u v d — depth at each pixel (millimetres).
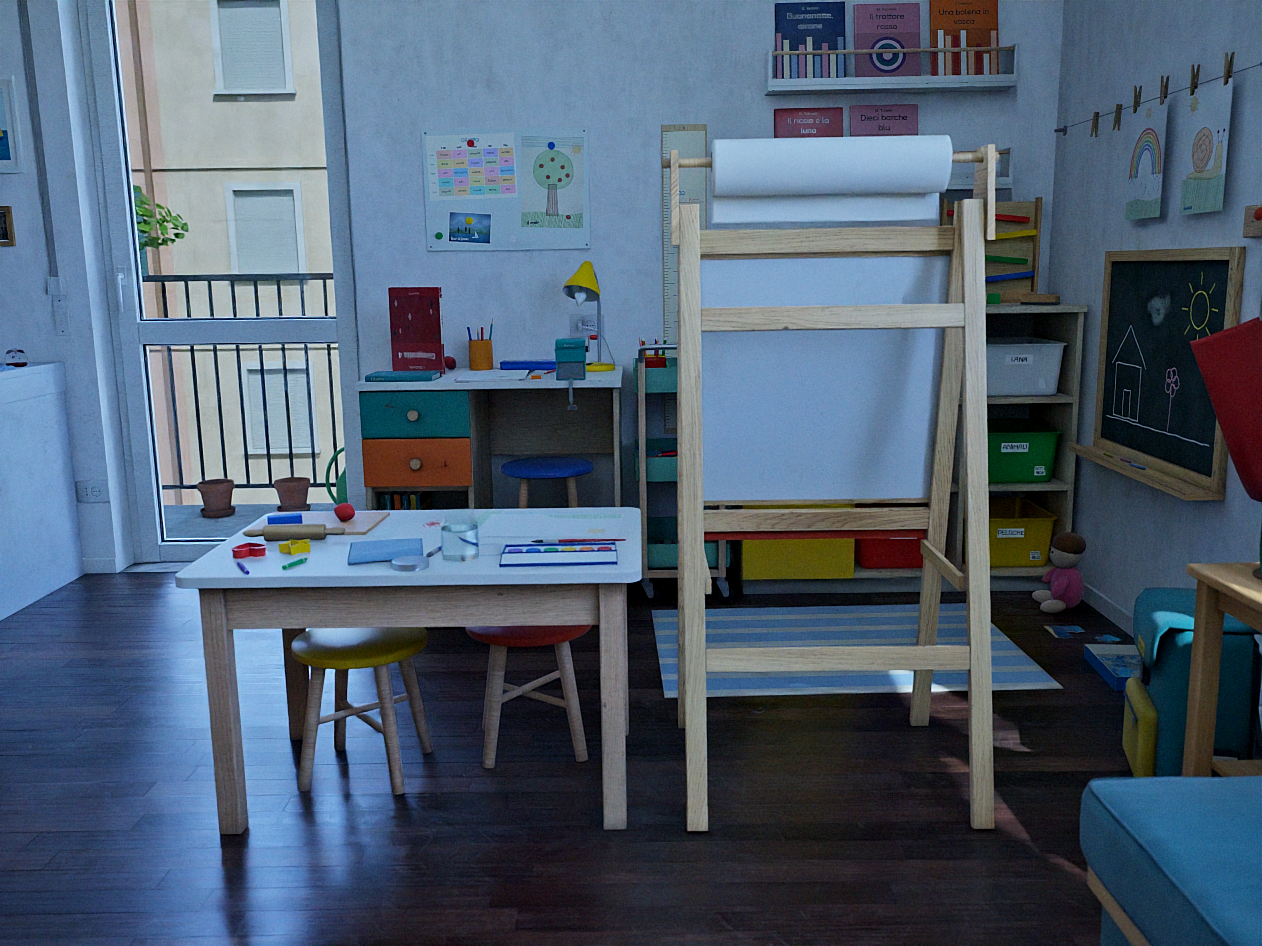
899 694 2799
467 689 2876
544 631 2382
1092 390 3480
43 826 2203
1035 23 3693
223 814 2146
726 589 3564
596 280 3725
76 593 3802
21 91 3757
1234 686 2097
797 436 2370
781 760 2437
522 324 3884
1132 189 3113
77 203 3821
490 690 2409
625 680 2550
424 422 3464
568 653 2425
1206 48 2768
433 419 3462
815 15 3676
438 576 2021
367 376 3463
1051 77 3724
